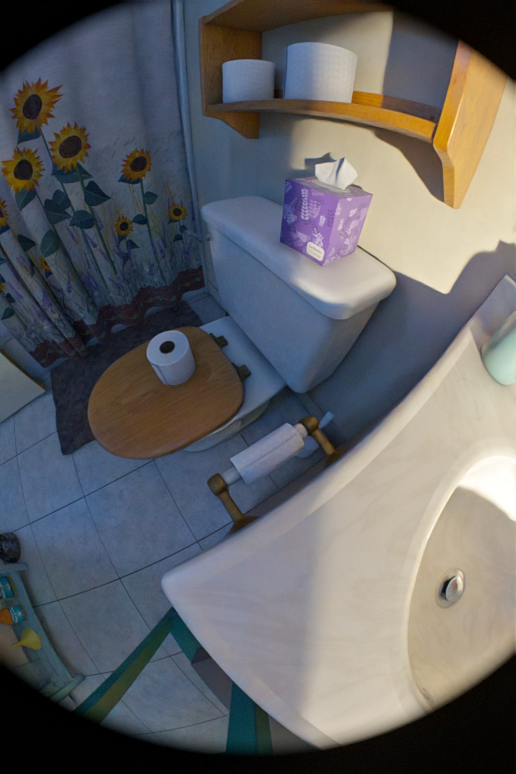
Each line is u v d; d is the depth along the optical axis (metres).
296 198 0.335
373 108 0.155
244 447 0.982
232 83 0.278
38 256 0.730
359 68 0.188
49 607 0.491
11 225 0.553
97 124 0.500
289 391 1.131
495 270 0.237
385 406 0.624
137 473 0.898
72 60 0.236
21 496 0.757
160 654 0.472
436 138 0.127
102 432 0.563
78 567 0.637
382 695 0.058
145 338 1.266
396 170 0.289
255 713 0.081
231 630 0.107
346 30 0.133
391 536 0.143
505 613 0.117
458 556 0.216
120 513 0.798
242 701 0.103
